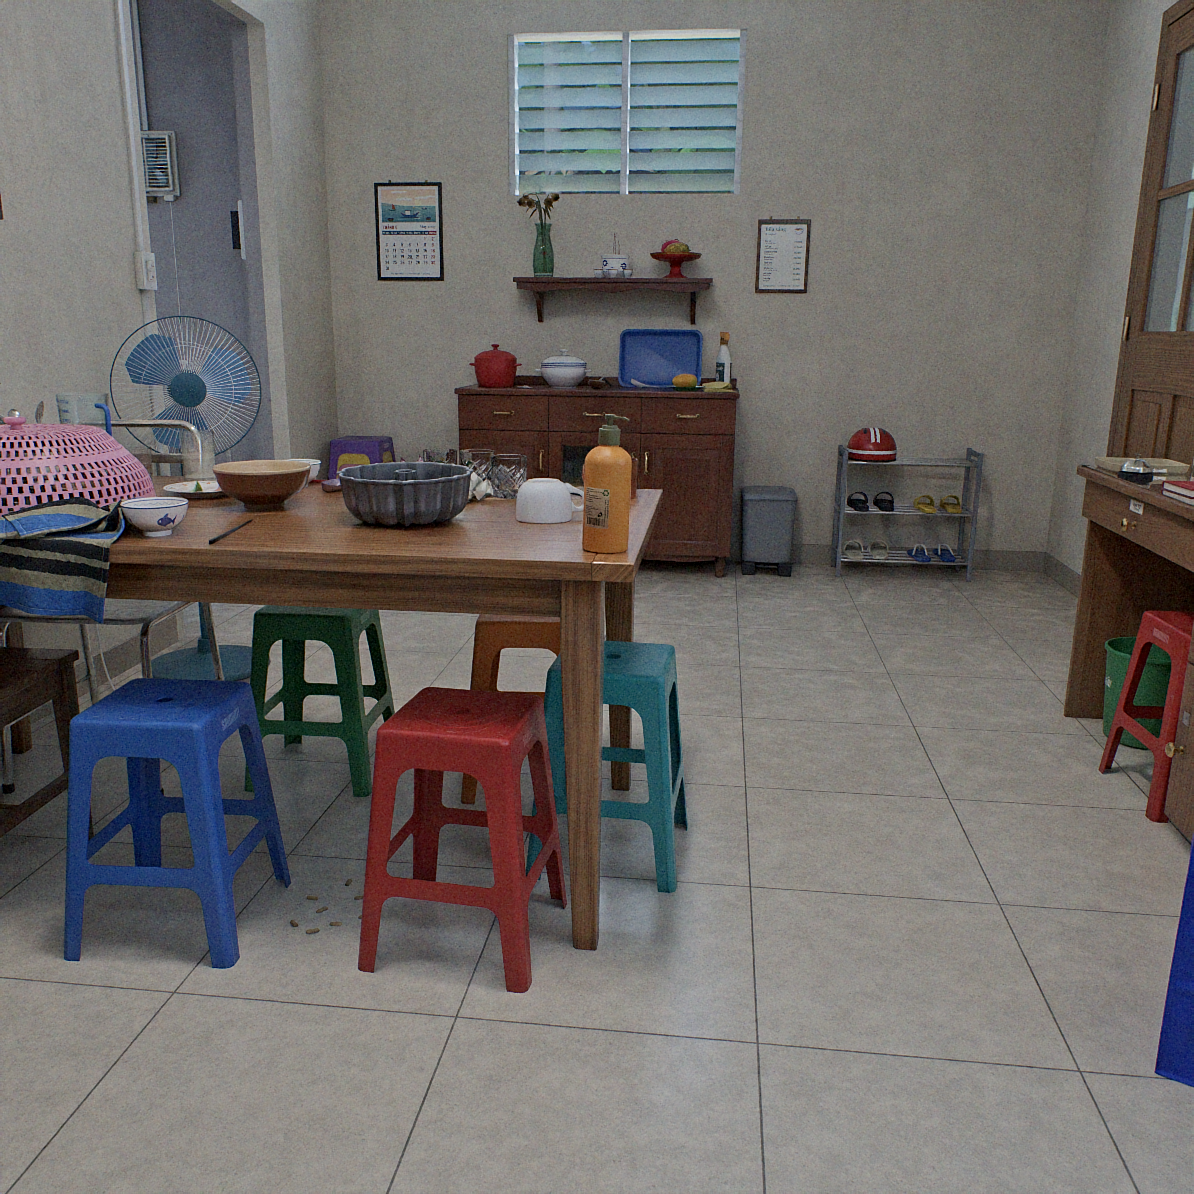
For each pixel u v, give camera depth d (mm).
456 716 1869
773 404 5109
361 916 2053
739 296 5007
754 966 1911
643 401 4746
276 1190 1403
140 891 2144
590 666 1822
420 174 5050
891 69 4697
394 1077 1618
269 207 4553
